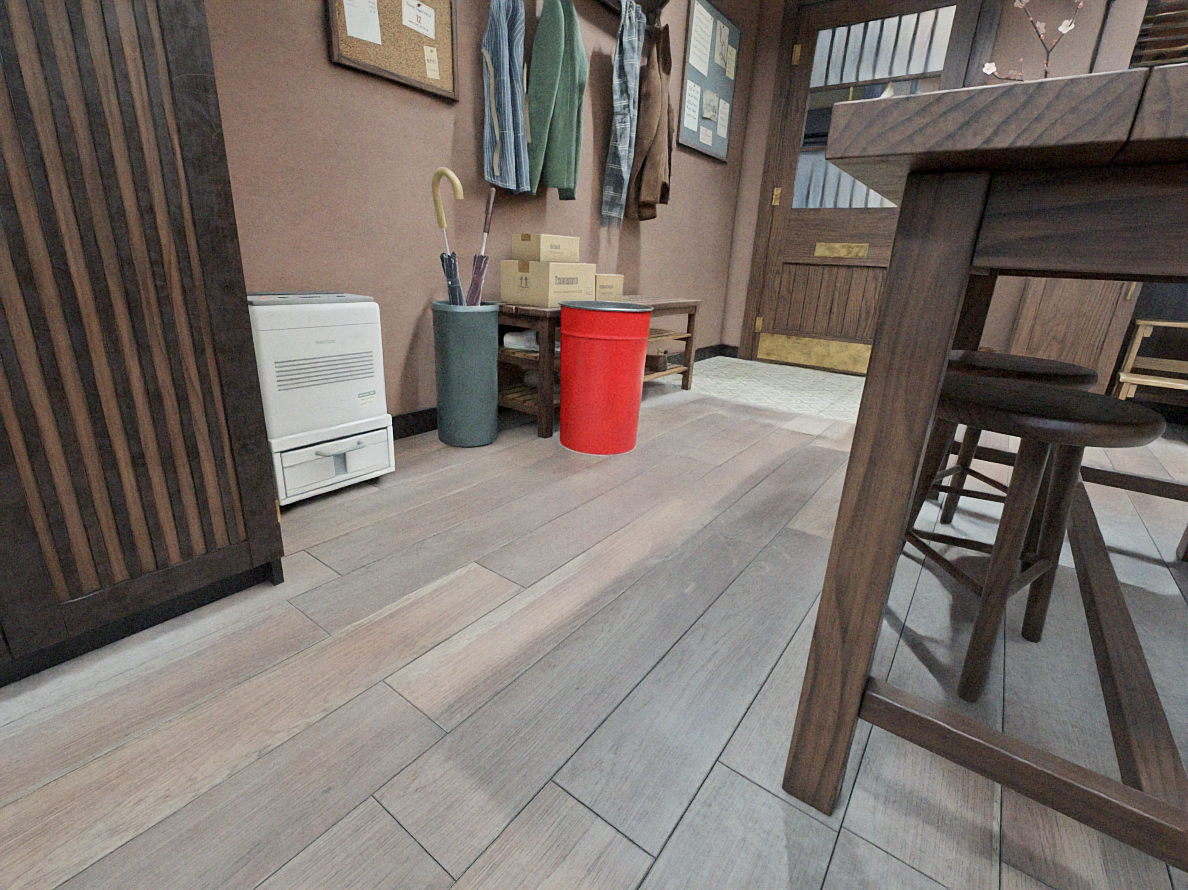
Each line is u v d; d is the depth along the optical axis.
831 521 1.409
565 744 0.725
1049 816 0.659
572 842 0.604
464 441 1.798
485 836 0.605
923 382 0.487
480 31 1.777
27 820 0.599
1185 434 2.418
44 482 0.723
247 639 0.888
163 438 0.819
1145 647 0.977
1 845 0.573
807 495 1.564
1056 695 0.853
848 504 0.550
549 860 0.584
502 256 2.066
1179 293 2.488
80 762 0.668
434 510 1.362
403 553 1.163
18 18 0.623
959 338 1.452
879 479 0.527
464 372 1.726
